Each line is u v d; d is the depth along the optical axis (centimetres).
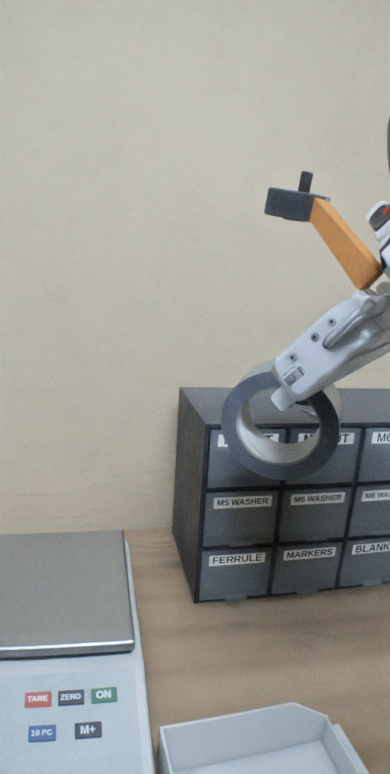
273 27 68.1
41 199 68.9
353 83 72.6
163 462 83.7
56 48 63.6
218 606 64.0
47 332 74.2
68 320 74.3
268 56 69.2
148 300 75.8
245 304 79.0
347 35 70.3
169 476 84.7
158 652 55.2
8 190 67.7
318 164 75.1
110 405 79.2
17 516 81.2
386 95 74.0
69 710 39.1
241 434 45.2
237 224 75.3
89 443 80.2
